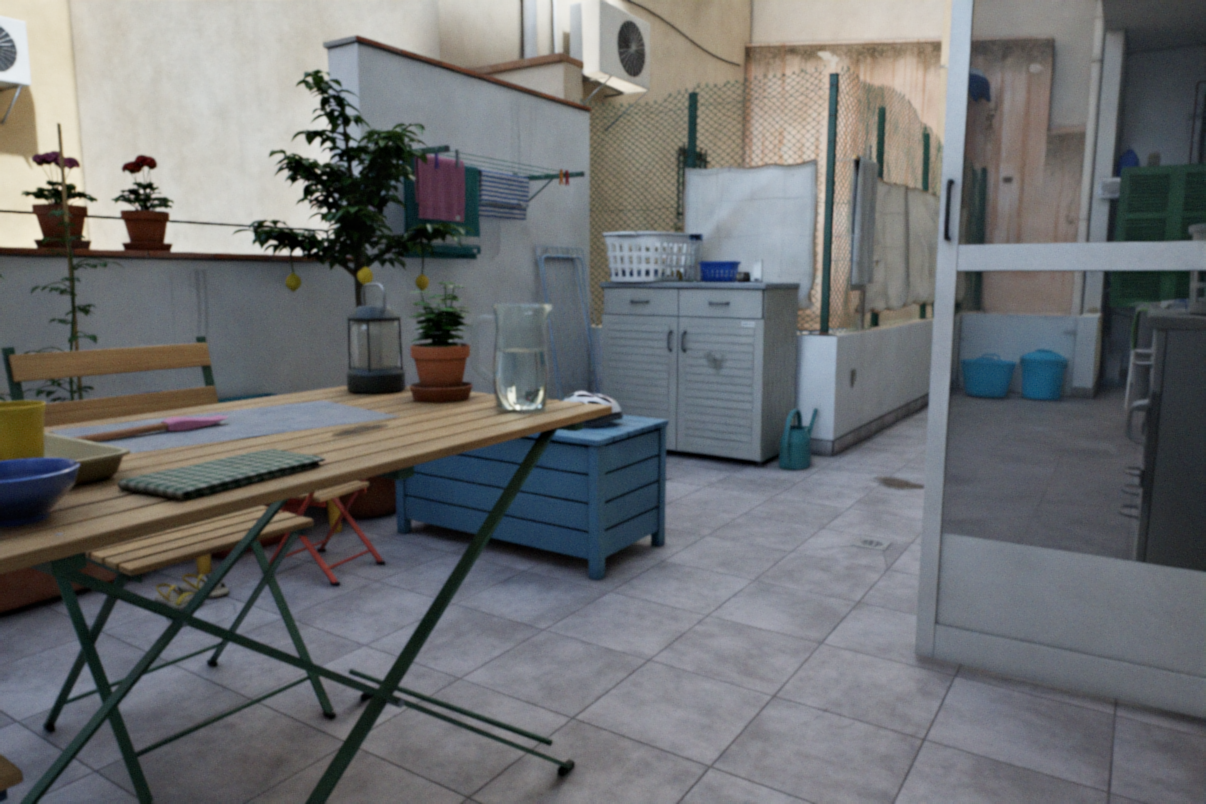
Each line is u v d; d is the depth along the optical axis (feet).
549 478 8.910
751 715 6.016
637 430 9.055
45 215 8.818
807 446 13.822
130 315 9.450
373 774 5.286
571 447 8.701
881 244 17.338
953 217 6.349
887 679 6.564
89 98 25.299
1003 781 5.235
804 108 29.295
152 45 23.186
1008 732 5.803
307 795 5.069
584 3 20.407
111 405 5.741
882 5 27.927
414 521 10.775
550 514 8.960
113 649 7.045
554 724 5.885
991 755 5.521
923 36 27.350
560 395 16.621
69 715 5.983
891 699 6.252
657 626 7.549
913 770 5.349
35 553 2.410
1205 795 5.100
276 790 5.118
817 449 14.905
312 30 19.594
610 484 8.783
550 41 20.668
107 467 3.202
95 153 25.479
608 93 23.002
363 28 18.682
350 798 5.041
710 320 14.012
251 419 4.597
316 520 10.805
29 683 6.451
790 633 7.410
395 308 12.783
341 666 6.751
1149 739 5.720
